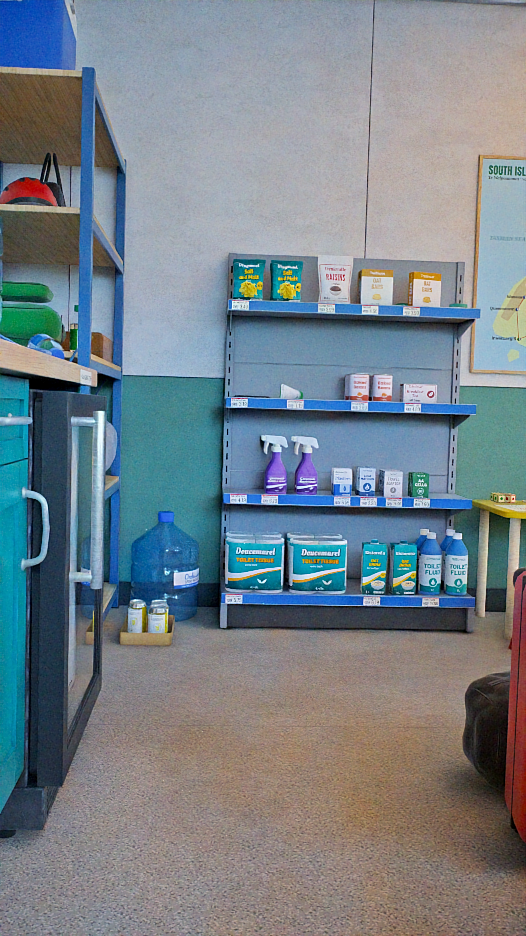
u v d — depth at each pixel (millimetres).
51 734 1608
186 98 3490
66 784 1888
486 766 1869
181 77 3484
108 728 2223
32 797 1614
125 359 3544
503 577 3690
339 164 3540
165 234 3520
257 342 3515
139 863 1570
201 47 3480
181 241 3526
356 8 3504
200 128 3501
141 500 3585
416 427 3573
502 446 3653
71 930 1364
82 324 2563
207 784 1909
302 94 3514
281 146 3523
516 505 3409
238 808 1798
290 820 1752
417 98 3540
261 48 3494
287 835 1690
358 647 3063
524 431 3654
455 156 3564
